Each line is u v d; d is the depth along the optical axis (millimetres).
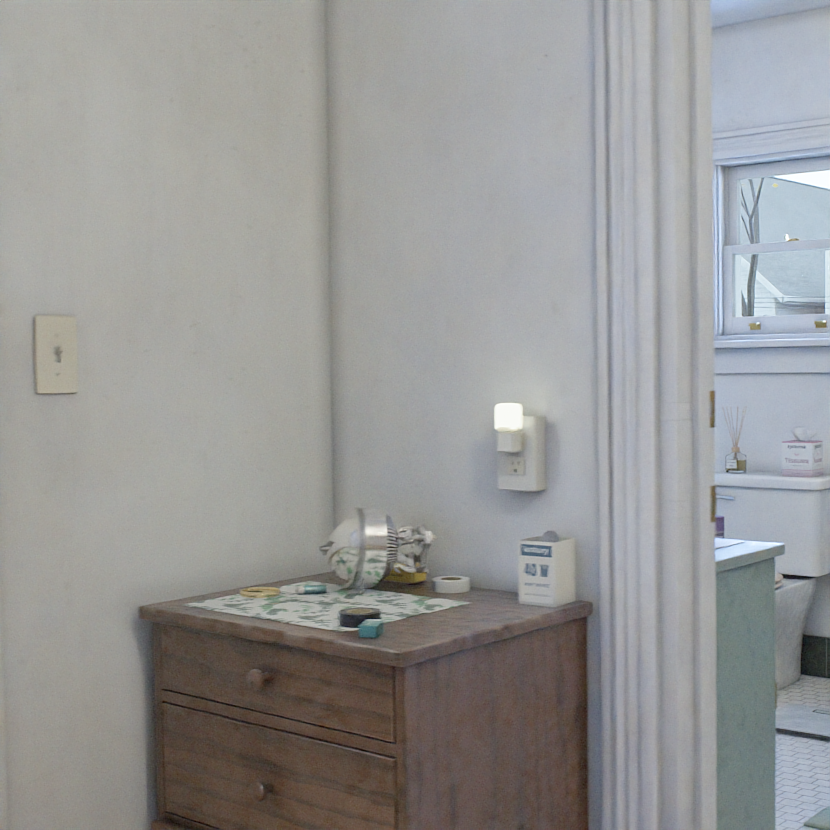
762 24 4992
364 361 2437
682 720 2048
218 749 2038
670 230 2017
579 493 2142
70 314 2059
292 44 2409
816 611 4939
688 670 2060
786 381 4984
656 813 2052
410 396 2368
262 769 1974
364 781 1839
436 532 2340
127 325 2141
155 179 2180
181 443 2228
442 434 2323
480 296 2258
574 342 2137
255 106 2343
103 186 2102
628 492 2061
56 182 2037
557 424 2165
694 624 2071
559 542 2068
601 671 2107
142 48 2156
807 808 3490
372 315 2420
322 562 2484
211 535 2280
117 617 2133
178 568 2226
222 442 2296
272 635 1923
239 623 1971
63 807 2059
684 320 2037
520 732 1984
